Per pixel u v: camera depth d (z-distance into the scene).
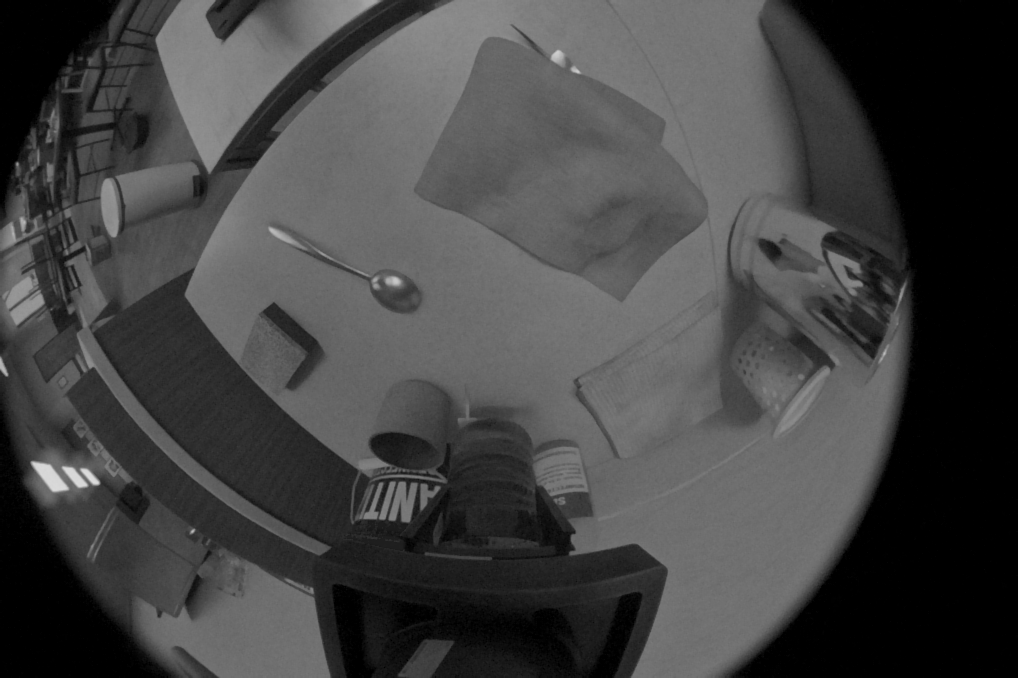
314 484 0.379
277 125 0.889
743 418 0.239
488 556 0.065
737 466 0.212
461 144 0.176
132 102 0.623
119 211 0.527
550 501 0.104
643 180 0.146
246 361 0.284
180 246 1.234
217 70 0.136
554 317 0.248
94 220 1.131
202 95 0.149
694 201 0.145
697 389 0.262
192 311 0.317
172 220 1.139
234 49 0.127
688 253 0.198
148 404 0.197
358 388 0.322
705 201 0.147
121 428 0.144
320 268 0.245
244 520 0.238
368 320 0.269
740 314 0.217
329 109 0.171
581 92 0.125
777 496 0.124
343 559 0.051
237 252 0.243
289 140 0.184
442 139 0.178
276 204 0.215
